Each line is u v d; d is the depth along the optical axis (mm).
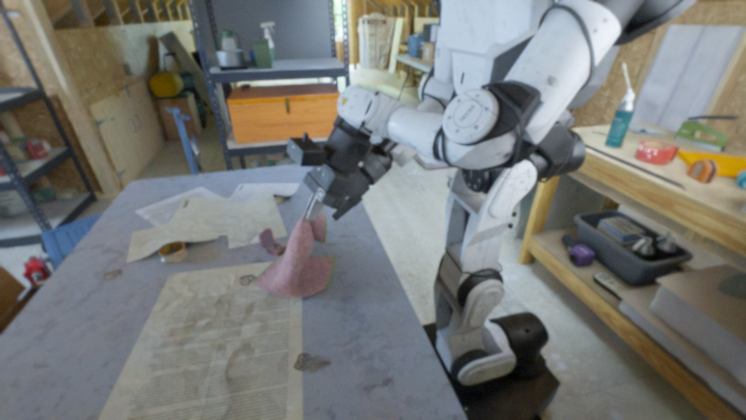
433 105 940
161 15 5201
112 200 2710
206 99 4516
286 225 938
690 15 2501
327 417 491
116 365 566
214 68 2240
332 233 903
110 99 2805
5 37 2176
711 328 1065
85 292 716
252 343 602
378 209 2560
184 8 5709
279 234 899
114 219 971
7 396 521
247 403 509
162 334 620
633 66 2860
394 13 8746
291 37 3511
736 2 2243
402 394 520
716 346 1055
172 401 512
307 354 580
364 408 502
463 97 461
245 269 777
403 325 635
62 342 606
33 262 1730
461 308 972
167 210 1012
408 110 568
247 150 2345
